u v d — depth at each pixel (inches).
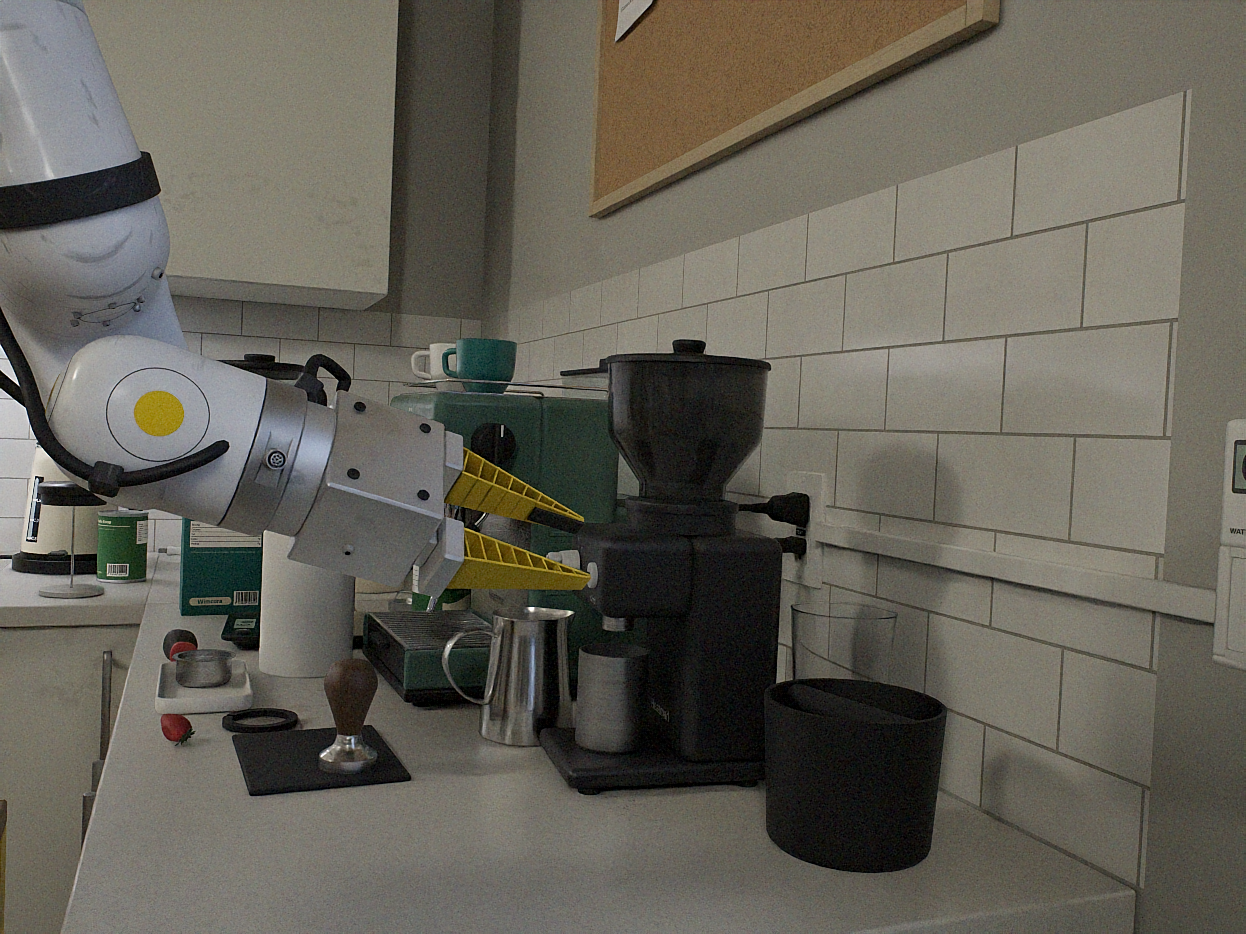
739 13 48.42
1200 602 25.36
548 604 42.81
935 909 25.43
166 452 19.00
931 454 35.53
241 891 24.74
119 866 25.80
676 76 54.71
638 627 44.45
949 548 33.82
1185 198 26.65
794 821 27.99
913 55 36.01
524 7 83.09
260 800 30.66
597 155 64.91
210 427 19.29
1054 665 30.20
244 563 59.03
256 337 86.12
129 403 18.73
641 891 25.70
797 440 43.47
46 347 21.25
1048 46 31.15
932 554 34.59
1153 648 27.12
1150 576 27.27
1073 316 29.94
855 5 39.75
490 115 91.99
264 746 35.05
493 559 22.25
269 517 20.18
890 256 37.98
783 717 28.16
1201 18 26.37
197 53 71.70
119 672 61.52
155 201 19.88
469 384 43.45
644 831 29.59
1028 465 31.38
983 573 32.34
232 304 85.35
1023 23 32.13
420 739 37.27
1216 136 25.88
